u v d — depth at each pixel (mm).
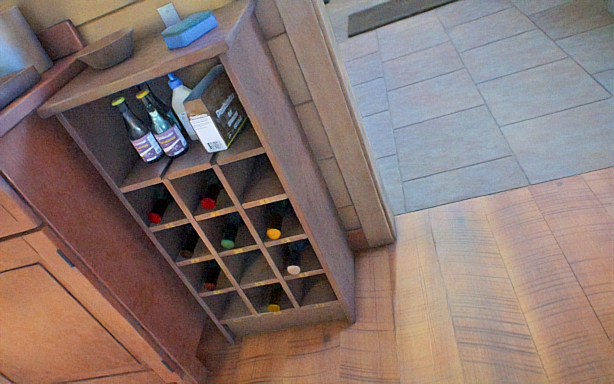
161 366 1149
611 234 1185
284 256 1216
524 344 1042
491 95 1927
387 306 1266
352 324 1261
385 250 1439
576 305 1069
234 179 1027
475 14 2690
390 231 1435
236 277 1198
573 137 1533
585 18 2156
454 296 1212
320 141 1256
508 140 1647
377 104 2244
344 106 1168
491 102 1885
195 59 802
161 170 1021
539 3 2481
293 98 1182
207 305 1268
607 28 2010
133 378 1198
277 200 1013
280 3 1024
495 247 1290
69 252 932
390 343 1171
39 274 967
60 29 1094
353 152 1251
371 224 1406
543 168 1469
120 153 1066
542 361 998
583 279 1114
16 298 1027
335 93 1148
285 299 1280
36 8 1092
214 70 1063
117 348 1120
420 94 2164
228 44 787
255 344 1332
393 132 1987
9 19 989
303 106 1194
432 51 2500
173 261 1165
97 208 1028
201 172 1154
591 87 1714
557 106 1699
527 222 1318
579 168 1411
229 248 1088
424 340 1142
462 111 1912
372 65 2654
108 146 1031
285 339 1306
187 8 1064
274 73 1086
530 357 1014
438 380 1049
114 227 1066
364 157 1267
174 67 814
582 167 1409
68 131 943
